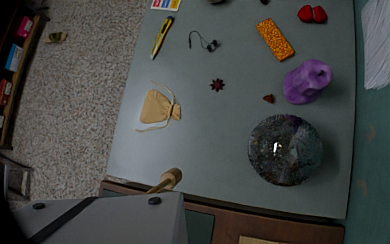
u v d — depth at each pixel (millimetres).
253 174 465
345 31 500
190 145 495
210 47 515
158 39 554
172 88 529
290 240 428
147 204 90
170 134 506
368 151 392
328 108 471
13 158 1443
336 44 497
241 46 527
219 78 518
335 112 467
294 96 462
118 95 1411
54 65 1543
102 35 1529
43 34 1633
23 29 1445
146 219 75
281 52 495
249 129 485
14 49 1394
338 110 467
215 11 556
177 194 101
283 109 484
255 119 488
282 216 464
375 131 378
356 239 368
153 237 61
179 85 528
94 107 1419
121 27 1518
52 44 1591
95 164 1339
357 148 438
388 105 346
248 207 546
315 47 502
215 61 528
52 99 1484
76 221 73
